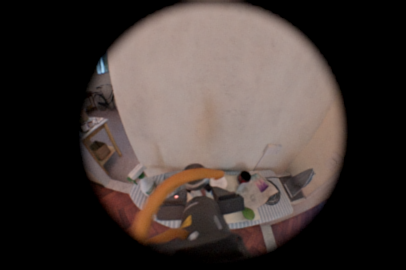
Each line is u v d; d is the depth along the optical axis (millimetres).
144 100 376
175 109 415
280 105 433
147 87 347
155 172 688
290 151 656
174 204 136
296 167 703
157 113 418
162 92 367
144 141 506
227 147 570
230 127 490
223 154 603
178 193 186
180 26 237
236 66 331
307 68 323
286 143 597
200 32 256
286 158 705
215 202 132
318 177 488
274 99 414
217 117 453
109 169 1182
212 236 52
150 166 642
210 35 264
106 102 2523
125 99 361
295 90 388
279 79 360
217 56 308
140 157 582
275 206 466
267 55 305
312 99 415
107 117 2400
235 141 547
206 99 401
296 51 285
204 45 283
